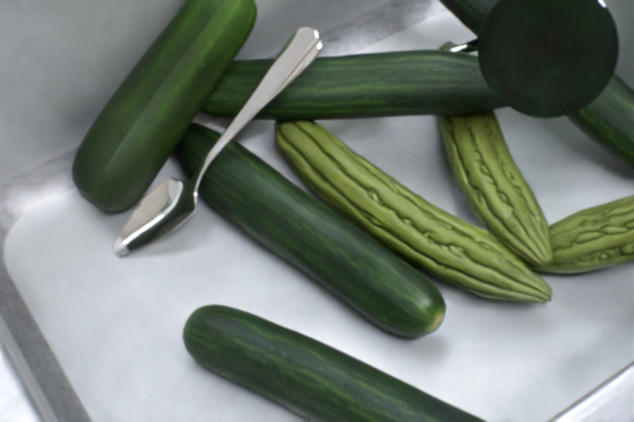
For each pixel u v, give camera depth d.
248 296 0.551
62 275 0.557
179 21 0.554
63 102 0.564
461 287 0.540
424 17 0.678
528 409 0.509
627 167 0.605
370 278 0.524
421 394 0.479
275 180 0.555
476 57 0.569
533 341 0.534
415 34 0.672
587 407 0.324
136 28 0.559
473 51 0.620
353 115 0.581
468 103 0.566
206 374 0.521
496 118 0.595
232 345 0.494
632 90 0.577
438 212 0.544
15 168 0.574
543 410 0.508
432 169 0.606
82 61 0.552
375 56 0.578
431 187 0.598
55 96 0.558
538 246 0.519
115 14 0.544
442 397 0.514
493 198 0.538
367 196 0.554
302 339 0.498
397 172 0.605
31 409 0.326
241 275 0.560
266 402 0.512
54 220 0.579
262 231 0.552
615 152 0.579
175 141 0.572
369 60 0.577
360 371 0.483
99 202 0.559
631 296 0.550
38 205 0.582
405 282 0.518
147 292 0.552
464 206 0.590
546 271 0.555
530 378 0.520
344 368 0.482
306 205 0.546
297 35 0.549
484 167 0.555
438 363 0.526
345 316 0.545
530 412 0.508
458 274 0.533
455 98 0.564
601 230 0.529
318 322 0.542
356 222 0.567
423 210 0.546
